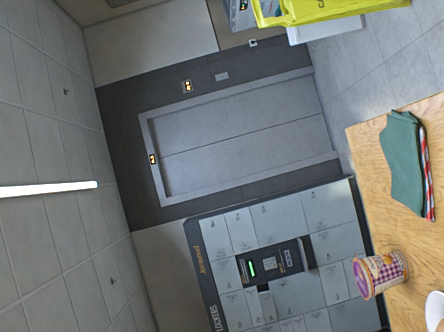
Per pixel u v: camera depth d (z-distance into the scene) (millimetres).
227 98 4638
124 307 3609
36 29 3169
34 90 2885
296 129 4609
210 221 4004
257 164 4612
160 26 4552
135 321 3804
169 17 4552
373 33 2683
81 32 4545
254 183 4482
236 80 4514
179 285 4478
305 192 3986
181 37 4542
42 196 2611
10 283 1954
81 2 3972
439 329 630
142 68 4546
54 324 2276
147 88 4539
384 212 891
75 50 4157
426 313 716
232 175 4616
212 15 4539
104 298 3197
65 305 2495
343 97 3742
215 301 3986
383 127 778
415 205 657
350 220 3964
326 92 4259
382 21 2489
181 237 4490
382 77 2750
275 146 4611
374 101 3019
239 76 4514
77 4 3985
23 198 2345
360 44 2972
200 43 4535
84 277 2934
